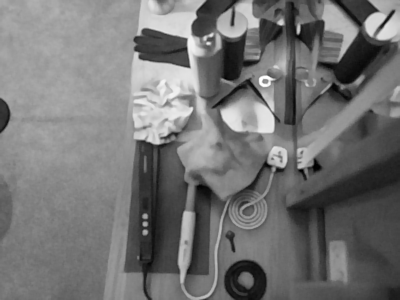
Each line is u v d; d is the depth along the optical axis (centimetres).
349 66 47.0
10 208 164.1
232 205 84.3
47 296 152.0
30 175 168.3
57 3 196.9
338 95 51.0
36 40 190.5
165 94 92.4
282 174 85.9
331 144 53.3
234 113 91.0
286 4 99.8
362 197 56.3
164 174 87.1
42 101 179.5
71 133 173.6
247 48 94.8
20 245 158.9
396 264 44.7
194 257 81.1
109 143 171.1
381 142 34.6
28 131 175.1
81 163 168.8
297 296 40.4
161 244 82.2
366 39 41.7
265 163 86.9
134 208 85.0
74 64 184.9
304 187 65.4
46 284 153.5
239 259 80.6
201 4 101.3
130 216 84.5
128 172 88.0
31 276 154.8
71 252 156.9
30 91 181.6
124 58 184.5
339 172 46.5
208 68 76.2
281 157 84.7
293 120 89.6
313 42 67.0
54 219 161.6
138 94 91.6
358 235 57.2
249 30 96.4
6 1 199.1
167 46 96.2
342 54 50.0
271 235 81.8
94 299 150.7
